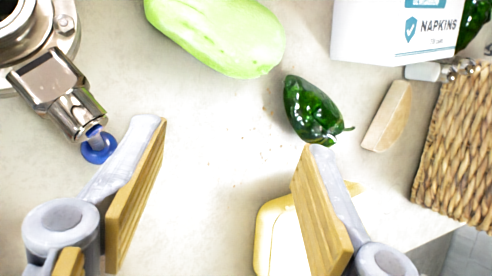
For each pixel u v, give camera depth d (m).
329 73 0.508
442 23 0.471
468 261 3.519
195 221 0.429
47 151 0.302
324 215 0.111
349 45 0.465
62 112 0.208
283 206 0.478
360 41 0.451
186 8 0.288
